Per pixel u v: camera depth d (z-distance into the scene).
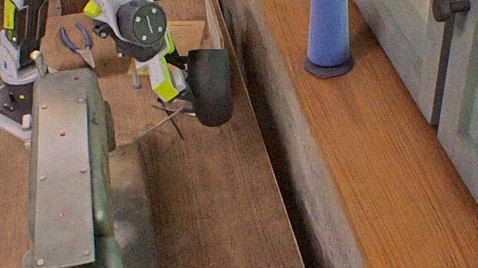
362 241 0.885
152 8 0.990
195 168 1.350
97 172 0.940
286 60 1.177
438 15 0.821
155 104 1.502
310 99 1.098
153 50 1.080
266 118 1.666
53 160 0.950
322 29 1.091
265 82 1.581
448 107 0.941
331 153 1.006
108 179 0.993
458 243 0.873
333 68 1.136
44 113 1.026
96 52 1.659
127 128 1.449
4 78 1.447
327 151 1.009
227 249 1.200
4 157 1.407
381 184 0.955
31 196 0.915
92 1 1.040
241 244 1.206
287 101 1.316
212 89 1.139
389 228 0.898
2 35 1.376
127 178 1.235
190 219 1.255
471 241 0.874
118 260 0.860
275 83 1.447
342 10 1.075
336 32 1.093
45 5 1.286
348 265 1.072
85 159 0.948
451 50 0.899
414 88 1.054
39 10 1.290
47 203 0.892
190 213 1.266
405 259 0.860
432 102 0.994
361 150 1.006
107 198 0.933
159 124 1.436
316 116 1.067
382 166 0.980
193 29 1.698
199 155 1.376
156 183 1.327
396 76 1.127
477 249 0.865
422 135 1.021
